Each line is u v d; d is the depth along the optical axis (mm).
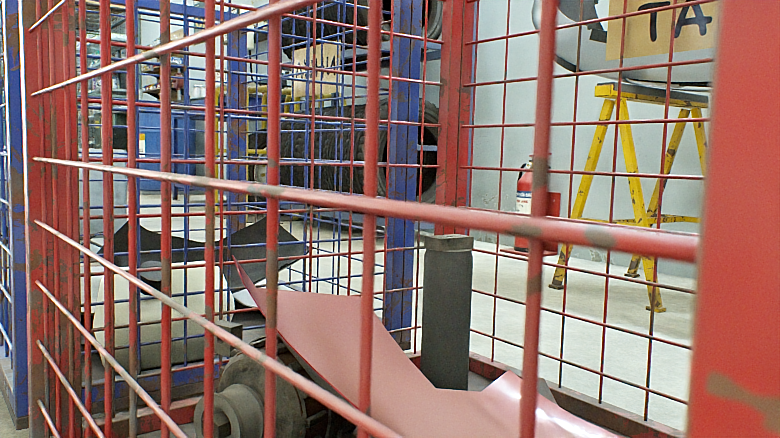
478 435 580
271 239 226
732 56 89
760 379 87
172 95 7392
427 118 3268
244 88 1578
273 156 223
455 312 780
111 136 667
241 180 1590
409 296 1076
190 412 736
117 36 8303
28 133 614
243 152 1592
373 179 176
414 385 626
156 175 313
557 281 2242
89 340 443
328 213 3566
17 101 711
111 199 672
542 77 127
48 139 624
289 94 4403
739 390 89
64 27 500
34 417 640
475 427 598
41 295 633
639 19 734
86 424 481
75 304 652
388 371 622
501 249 3095
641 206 1983
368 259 178
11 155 712
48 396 628
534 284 130
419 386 630
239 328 643
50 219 632
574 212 2175
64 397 655
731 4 88
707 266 92
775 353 85
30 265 625
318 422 592
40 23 561
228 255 885
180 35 7106
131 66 362
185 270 851
